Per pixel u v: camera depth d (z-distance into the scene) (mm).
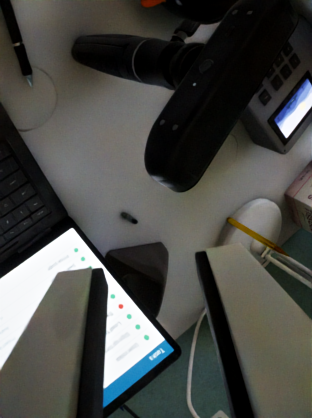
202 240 632
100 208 485
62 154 423
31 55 359
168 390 682
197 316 722
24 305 390
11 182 389
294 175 718
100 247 511
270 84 511
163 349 356
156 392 686
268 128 531
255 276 55
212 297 54
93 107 422
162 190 534
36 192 413
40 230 433
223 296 52
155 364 349
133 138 470
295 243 847
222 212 632
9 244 416
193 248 627
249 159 618
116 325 372
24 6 335
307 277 629
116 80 424
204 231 625
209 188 589
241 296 52
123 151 470
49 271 409
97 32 387
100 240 506
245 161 614
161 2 392
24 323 379
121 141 462
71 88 397
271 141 543
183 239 603
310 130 690
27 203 410
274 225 711
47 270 410
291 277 784
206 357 710
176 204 561
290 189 715
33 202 414
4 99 361
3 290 400
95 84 411
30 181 403
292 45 510
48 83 381
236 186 626
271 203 681
